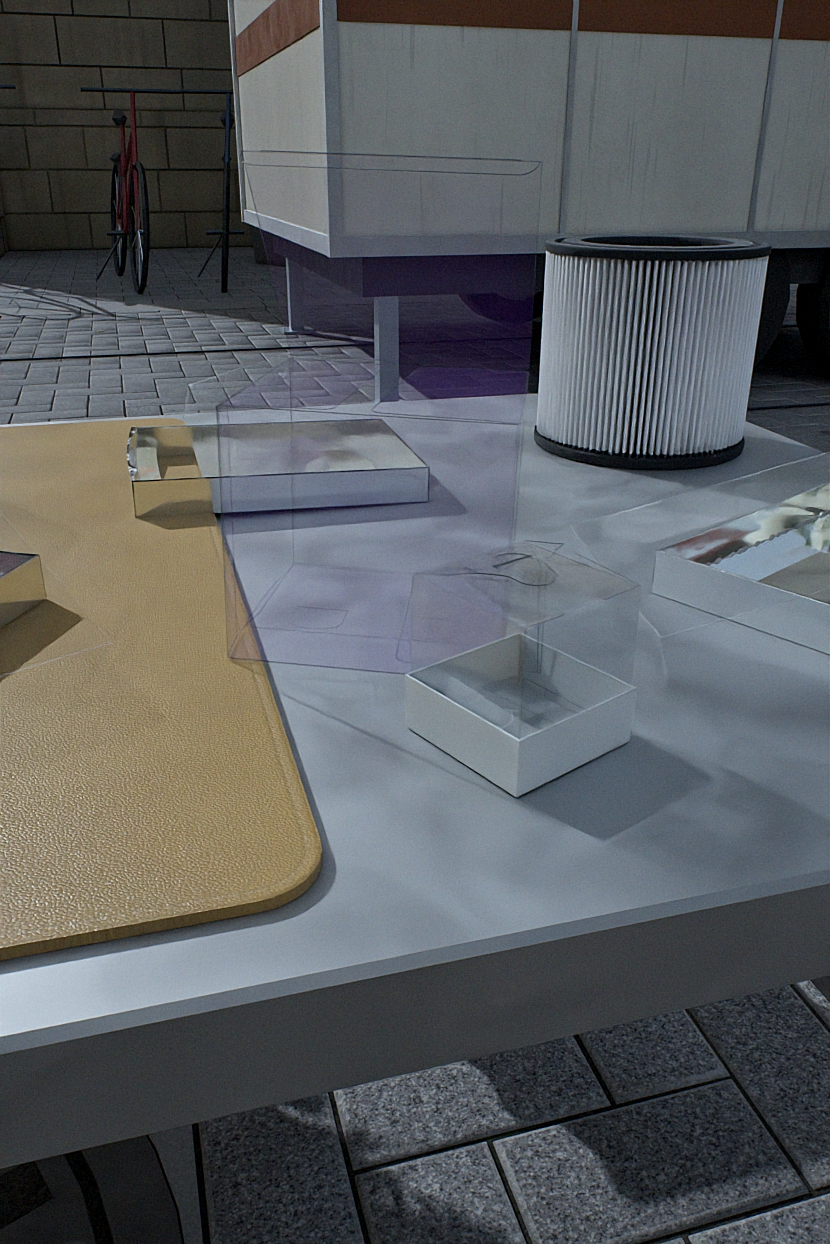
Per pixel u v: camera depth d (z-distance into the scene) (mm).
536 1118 802
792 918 271
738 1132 789
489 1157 769
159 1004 226
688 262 577
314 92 2765
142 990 230
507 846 279
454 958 243
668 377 606
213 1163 764
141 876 261
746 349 618
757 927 269
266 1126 793
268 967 237
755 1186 747
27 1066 220
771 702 354
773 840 282
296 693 359
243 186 4339
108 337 4379
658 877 267
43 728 329
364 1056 248
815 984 657
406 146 2683
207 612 414
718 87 2848
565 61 2707
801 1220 724
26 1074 221
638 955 260
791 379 3562
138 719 334
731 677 371
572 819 290
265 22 3363
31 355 3971
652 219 2951
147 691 352
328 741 329
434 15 2571
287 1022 236
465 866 271
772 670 376
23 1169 758
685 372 600
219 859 267
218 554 475
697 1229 722
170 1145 778
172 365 3775
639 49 2747
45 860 267
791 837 283
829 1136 787
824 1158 770
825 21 2852
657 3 2708
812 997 918
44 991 229
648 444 626
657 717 344
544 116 2750
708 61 2811
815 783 308
